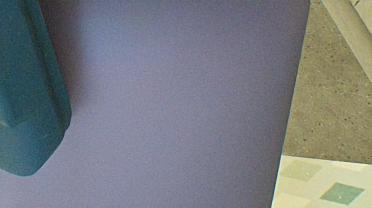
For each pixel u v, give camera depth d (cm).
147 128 12.7
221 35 12.3
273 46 13.1
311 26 181.9
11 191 14.6
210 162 13.7
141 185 13.5
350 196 50.5
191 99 12.5
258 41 12.7
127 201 13.8
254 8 12.6
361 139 161.0
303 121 162.3
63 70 12.2
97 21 12.0
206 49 12.2
